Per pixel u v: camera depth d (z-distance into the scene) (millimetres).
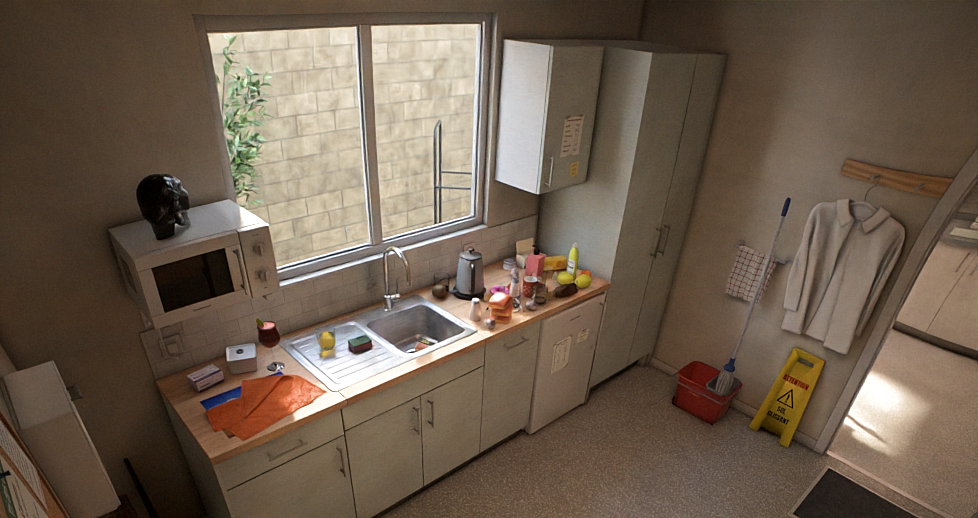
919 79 2420
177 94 1815
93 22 1609
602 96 2779
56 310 1873
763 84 2855
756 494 3150
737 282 3342
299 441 2185
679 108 2855
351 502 2580
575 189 3135
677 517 2991
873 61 2494
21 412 1208
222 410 2109
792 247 3105
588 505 3031
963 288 4322
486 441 3132
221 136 2020
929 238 2574
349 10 2065
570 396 3530
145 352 2182
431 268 3010
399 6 2190
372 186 2581
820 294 3021
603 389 3903
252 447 2017
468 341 2608
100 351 2051
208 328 2315
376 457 2547
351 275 2680
